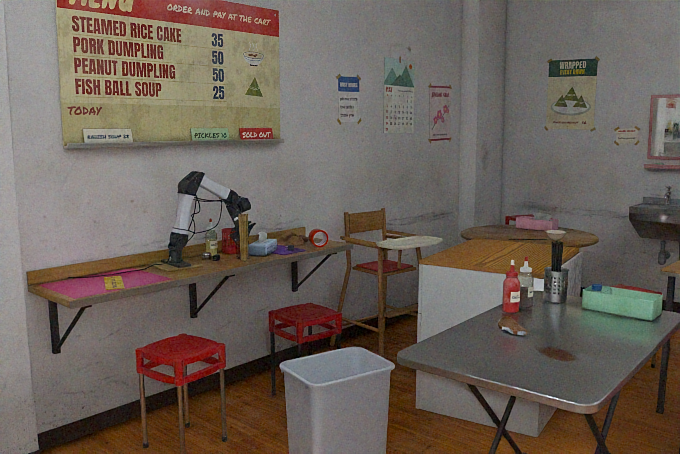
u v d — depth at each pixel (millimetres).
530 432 2989
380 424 2557
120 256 3050
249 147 3598
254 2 3519
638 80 4995
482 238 4046
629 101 5060
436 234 5138
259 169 3669
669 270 3104
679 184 4885
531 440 2951
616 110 5135
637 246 5149
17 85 2621
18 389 2598
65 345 2892
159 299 3250
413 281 4957
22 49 2621
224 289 3562
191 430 3062
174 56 3155
